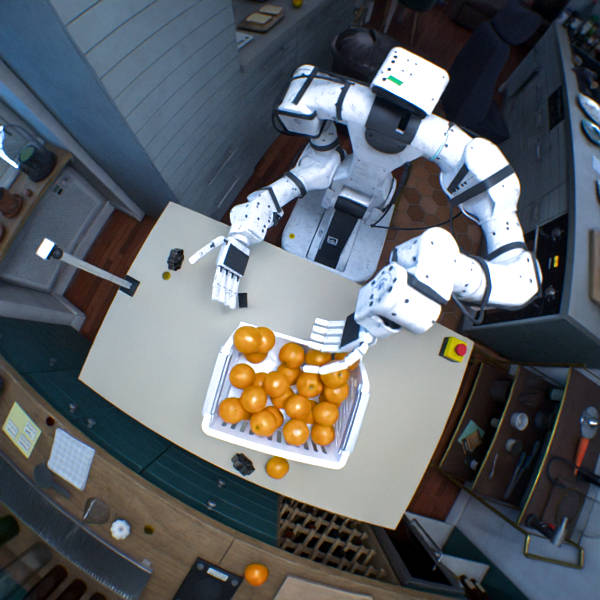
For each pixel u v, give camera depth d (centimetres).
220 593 51.3
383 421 77.0
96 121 68.0
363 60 122.7
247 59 92.4
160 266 84.4
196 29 61.4
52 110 72.3
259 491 91.8
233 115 110.1
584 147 95.8
